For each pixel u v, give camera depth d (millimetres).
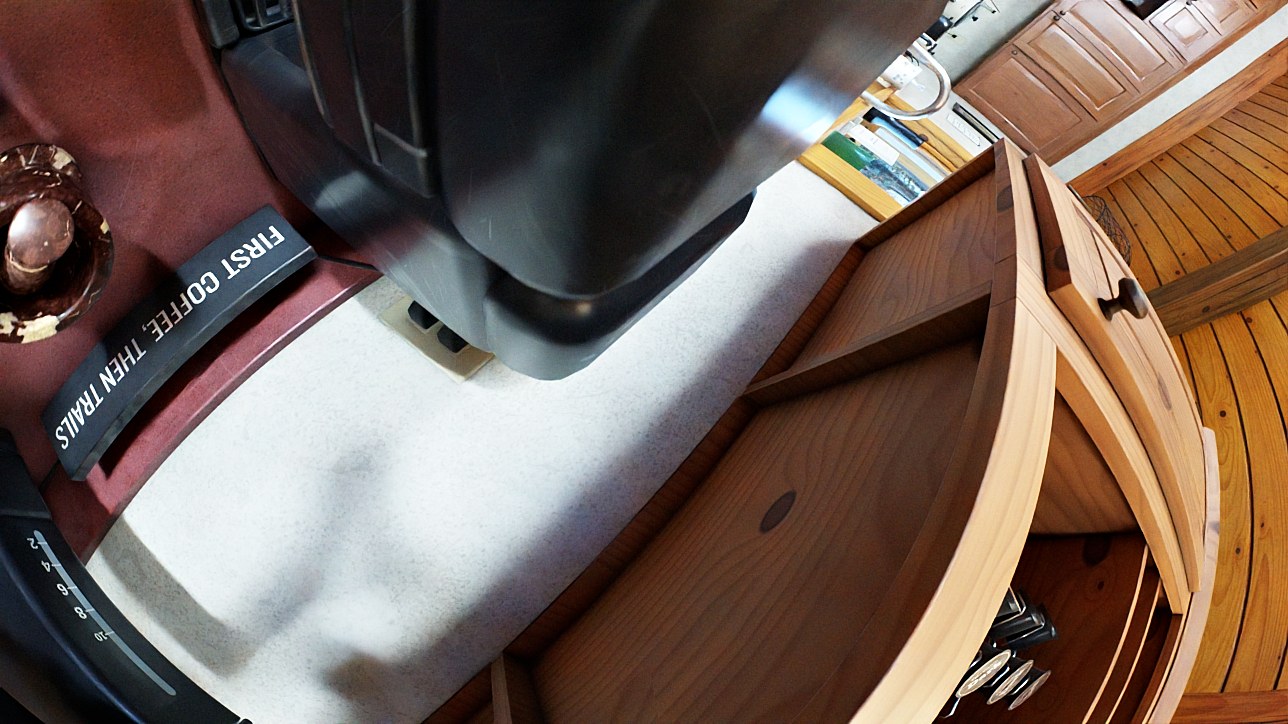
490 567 314
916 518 155
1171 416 231
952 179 452
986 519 109
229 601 210
